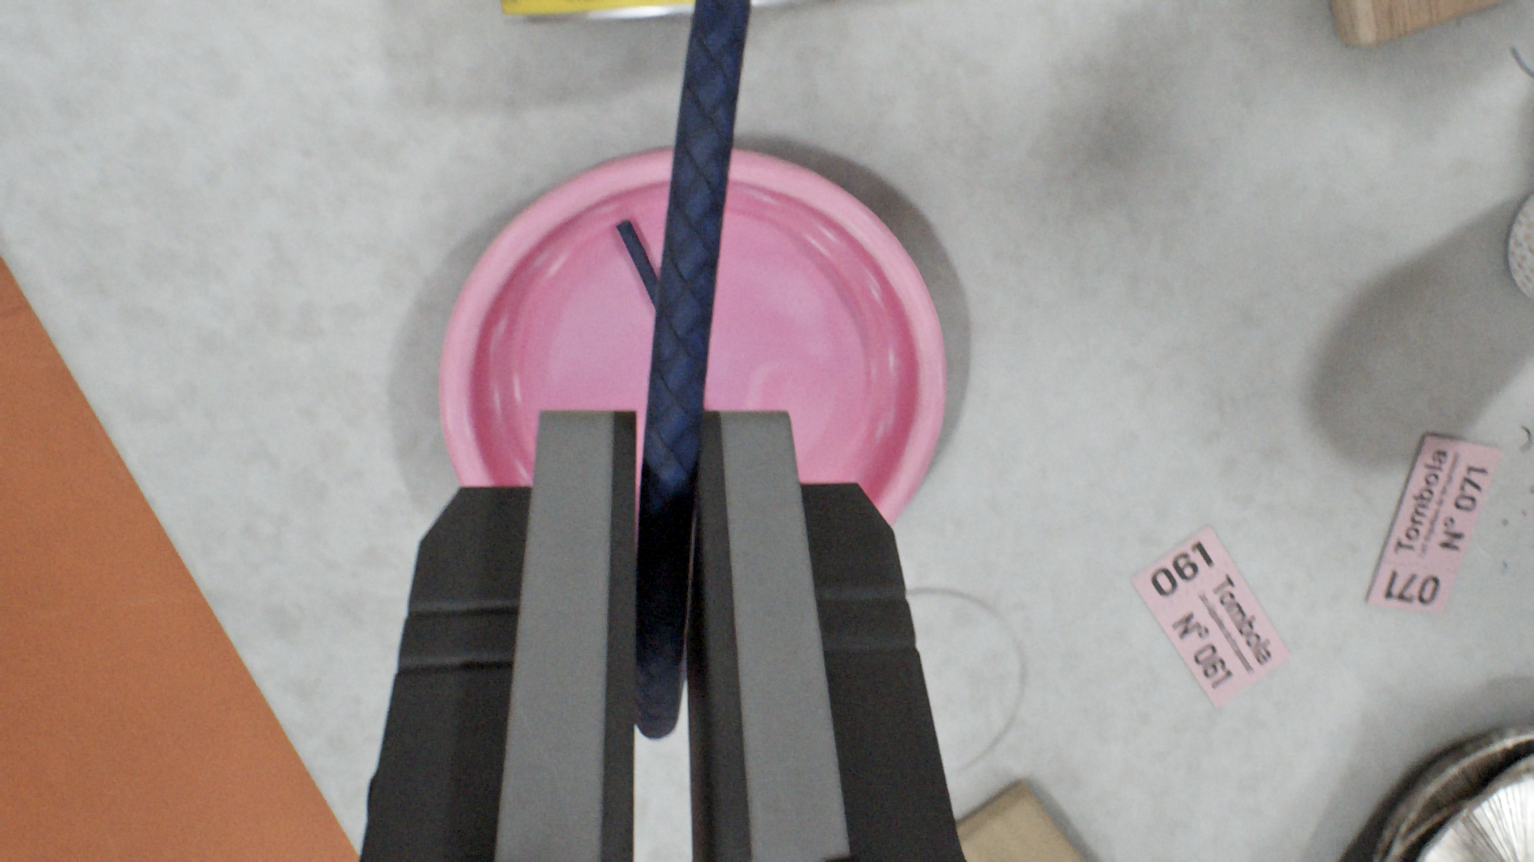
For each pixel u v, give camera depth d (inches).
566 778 2.55
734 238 12.65
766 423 3.51
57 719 41.38
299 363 12.35
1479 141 14.71
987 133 13.31
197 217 11.78
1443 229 14.92
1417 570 16.19
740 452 3.40
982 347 13.97
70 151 11.38
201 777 43.06
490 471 11.98
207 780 43.14
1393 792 17.19
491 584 3.10
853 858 2.68
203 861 43.90
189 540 12.58
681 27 12.30
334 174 11.95
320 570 12.96
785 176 11.75
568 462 3.26
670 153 11.48
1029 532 14.76
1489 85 14.53
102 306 11.80
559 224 11.48
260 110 11.65
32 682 40.87
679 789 14.63
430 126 12.03
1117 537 15.06
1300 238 14.51
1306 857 17.15
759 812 2.56
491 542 3.21
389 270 12.30
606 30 12.15
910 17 12.79
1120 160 13.74
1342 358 15.09
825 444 13.49
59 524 39.73
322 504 12.78
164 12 11.25
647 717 4.05
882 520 3.50
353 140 11.90
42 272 11.60
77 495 39.62
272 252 12.01
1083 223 13.84
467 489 3.34
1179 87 13.67
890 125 13.05
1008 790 15.58
